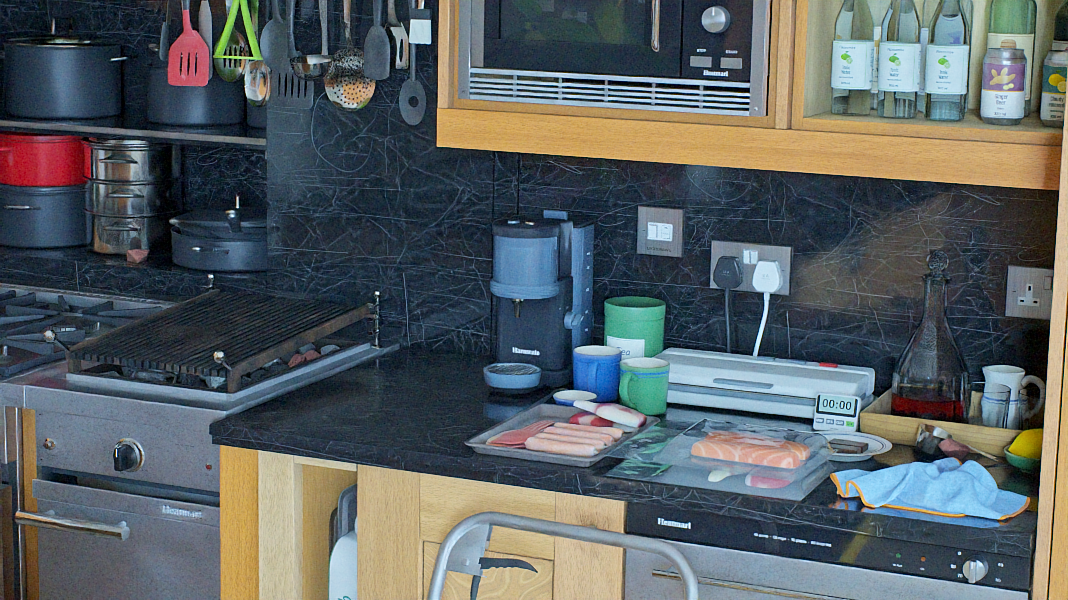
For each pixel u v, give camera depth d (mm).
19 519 3601
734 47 3284
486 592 3252
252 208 4271
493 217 3885
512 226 3581
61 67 4321
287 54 3907
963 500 2941
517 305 3618
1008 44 3336
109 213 4323
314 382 3706
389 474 3280
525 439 3254
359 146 3970
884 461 3223
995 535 2877
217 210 4237
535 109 3464
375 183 3969
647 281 3777
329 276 4042
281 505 3371
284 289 4088
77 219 4444
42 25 4637
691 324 3756
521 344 3679
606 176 3776
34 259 4319
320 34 3966
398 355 3907
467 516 3236
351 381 3688
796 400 3469
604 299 3816
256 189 4497
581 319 3666
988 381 3407
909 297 3586
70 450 3606
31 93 4336
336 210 4013
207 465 3491
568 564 3178
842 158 3245
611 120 3389
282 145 4038
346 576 3374
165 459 3529
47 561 3663
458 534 3075
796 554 3026
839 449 3226
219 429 3366
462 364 3841
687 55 3317
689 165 3709
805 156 3268
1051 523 2869
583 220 3735
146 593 3587
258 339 3720
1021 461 3149
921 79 3411
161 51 4012
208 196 4549
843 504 2985
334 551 3384
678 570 2918
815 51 3313
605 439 3238
